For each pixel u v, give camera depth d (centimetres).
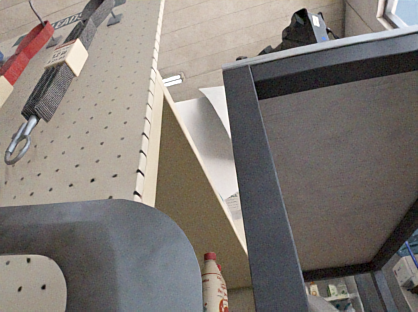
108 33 50.3
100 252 14.3
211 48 326.3
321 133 50.8
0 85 38.9
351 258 108.2
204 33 312.0
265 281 21.4
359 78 37.1
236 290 131.4
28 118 28.3
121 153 29.8
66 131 35.2
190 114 87.1
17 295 22.7
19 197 30.2
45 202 28.5
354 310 230.2
